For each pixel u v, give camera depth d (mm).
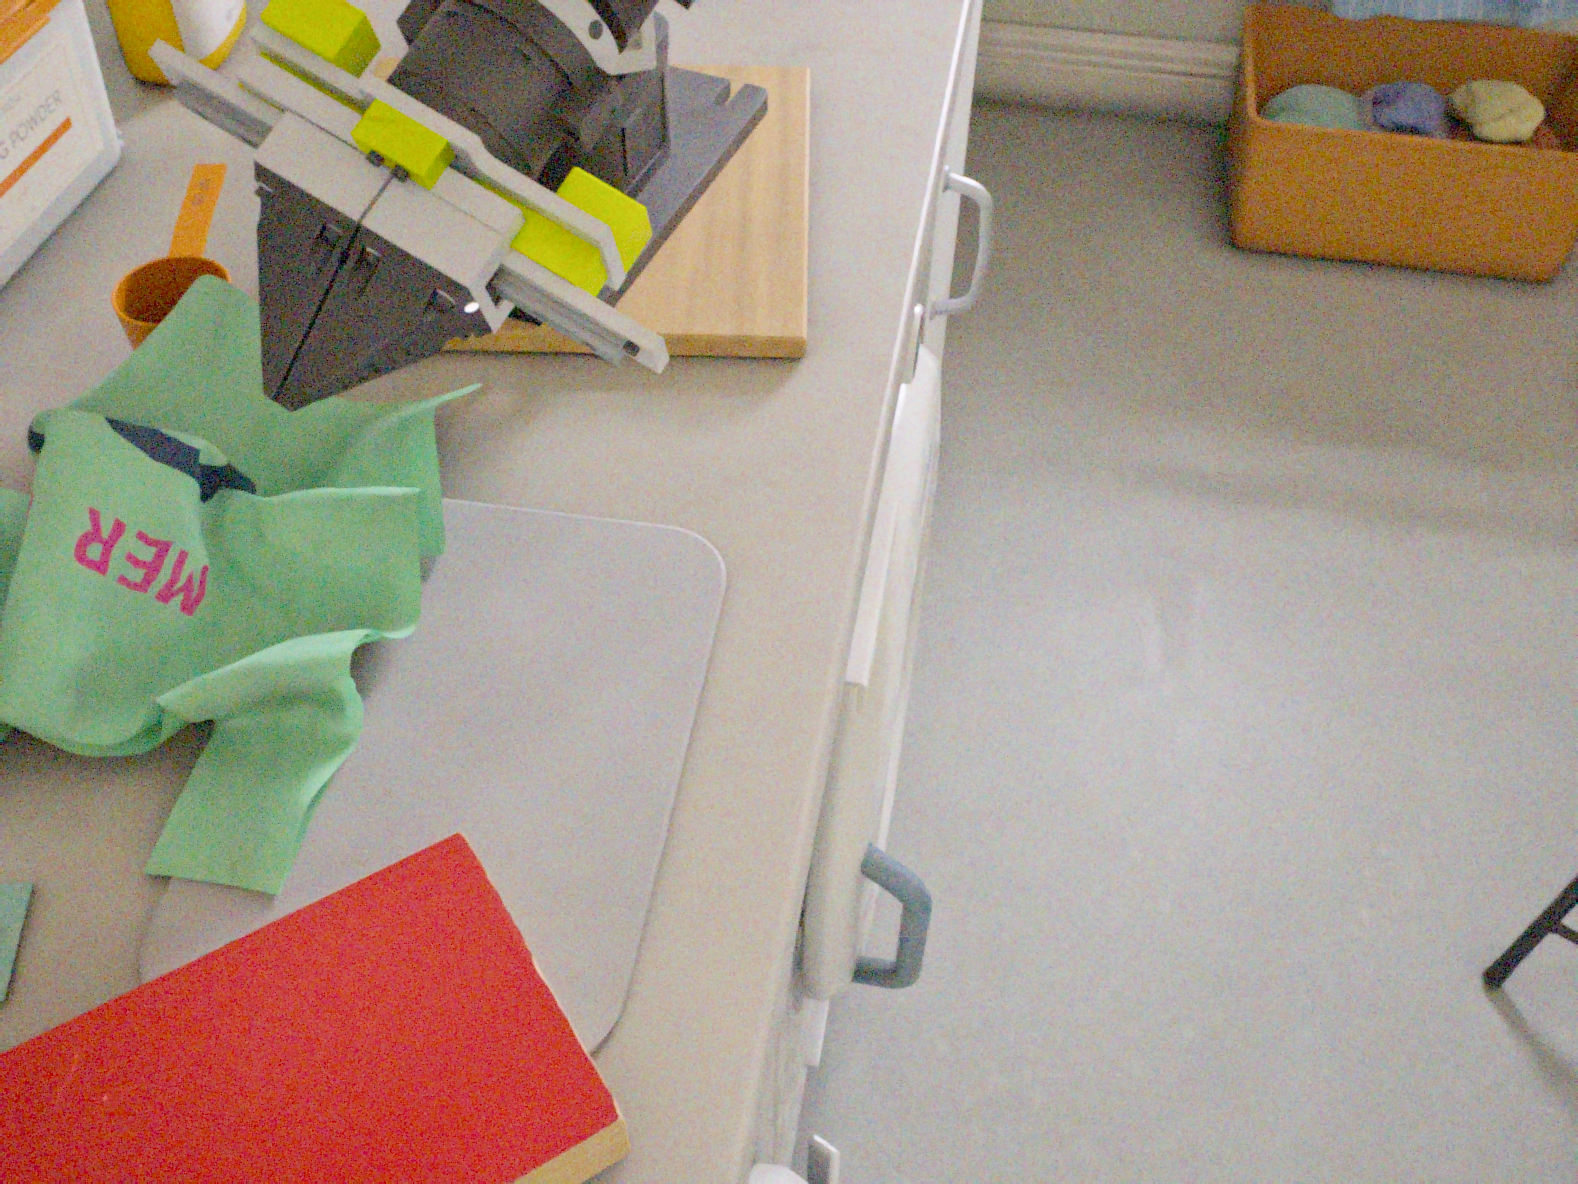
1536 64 2328
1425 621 1812
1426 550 1889
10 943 491
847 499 636
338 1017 449
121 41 824
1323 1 2369
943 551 1875
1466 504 1944
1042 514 1920
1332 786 1653
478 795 532
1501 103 2181
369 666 569
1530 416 2058
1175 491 1951
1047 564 1863
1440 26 2314
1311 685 1745
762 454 653
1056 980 1496
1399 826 1621
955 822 1615
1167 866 1584
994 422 2032
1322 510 1933
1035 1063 1439
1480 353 2144
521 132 512
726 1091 466
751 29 892
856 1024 1462
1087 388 2081
